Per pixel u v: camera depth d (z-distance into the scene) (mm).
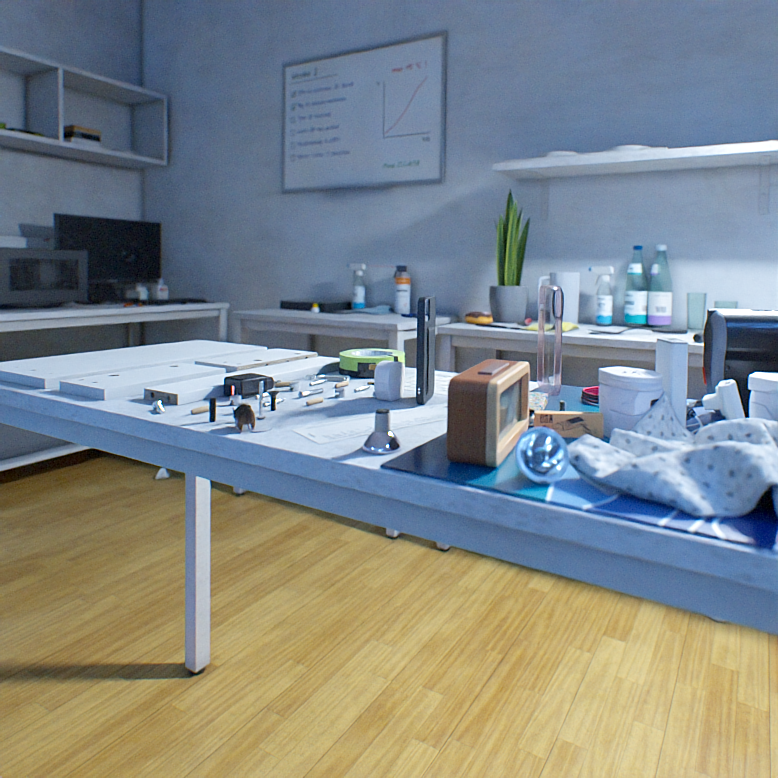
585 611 1659
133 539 2045
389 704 1291
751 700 1323
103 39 3197
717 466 479
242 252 3040
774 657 1474
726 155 1761
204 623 1379
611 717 1265
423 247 2516
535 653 1473
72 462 2826
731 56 1934
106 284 3025
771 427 580
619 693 1338
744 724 1252
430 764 1136
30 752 1147
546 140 2244
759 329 733
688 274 2012
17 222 2857
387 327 2054
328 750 1165
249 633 1532
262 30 2938
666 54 2031
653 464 480
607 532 446
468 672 1398
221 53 3082
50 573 1810
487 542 517
